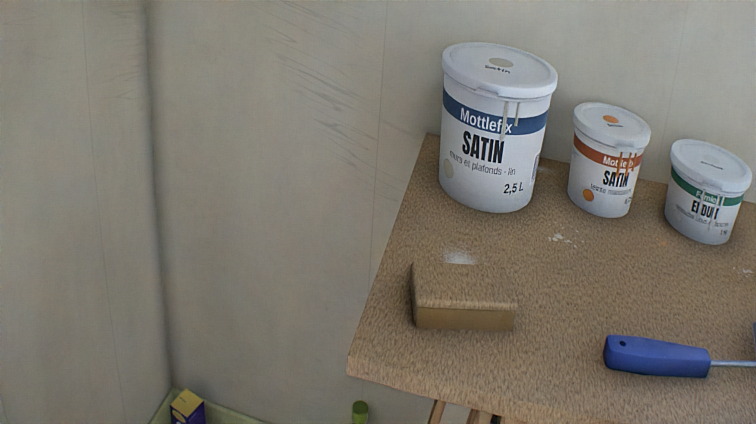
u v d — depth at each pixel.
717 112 0.965
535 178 0.967
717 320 0.689
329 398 1.340
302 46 1.115
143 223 1.256
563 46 1.001
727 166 0.850
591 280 0.745
